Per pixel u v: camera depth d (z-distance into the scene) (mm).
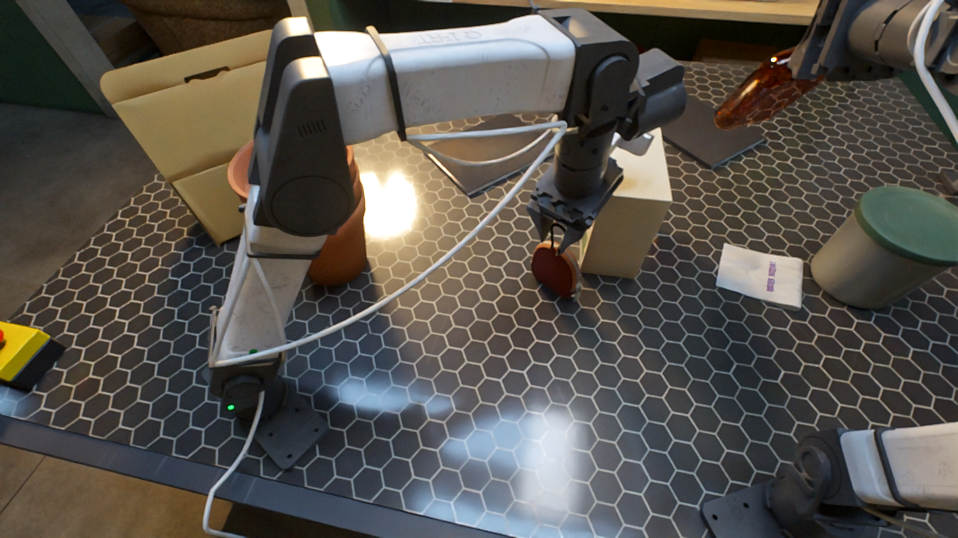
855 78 433
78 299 668
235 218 708
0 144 2381
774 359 581
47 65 2329
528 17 329
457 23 1690
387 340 612
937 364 571
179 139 584
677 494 483
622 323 620
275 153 263
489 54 293
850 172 811
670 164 837
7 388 579
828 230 722
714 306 635
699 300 642
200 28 2091
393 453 517
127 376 586
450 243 723
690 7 1123
